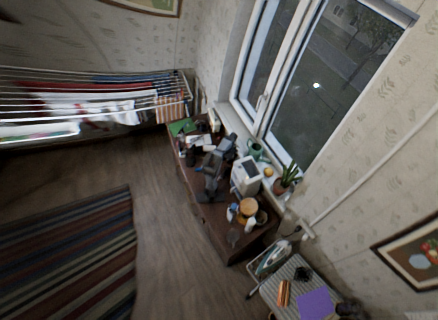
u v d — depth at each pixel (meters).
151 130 1.721
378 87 0.627
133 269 1.005
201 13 1.427
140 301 0.957
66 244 1.005
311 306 0.819
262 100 1.206
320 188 0.903
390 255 0.726
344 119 0.880
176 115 1.513
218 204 1.027
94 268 0.975
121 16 0.999
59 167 1.198
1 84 0.991
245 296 1.179
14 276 0.938
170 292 1.008
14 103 1.047
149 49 1.233
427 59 0.518
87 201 1.119
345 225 0.859
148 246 1.091
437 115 0.534
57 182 1.149
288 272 0.933
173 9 1.184
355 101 0.829
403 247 0.680
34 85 0.907
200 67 1.621
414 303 0.712
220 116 1.387
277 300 0.762
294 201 1.067
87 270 0.968
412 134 0.581
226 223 0.969
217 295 1.097
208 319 1.006
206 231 1.245
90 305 0.918
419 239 0.631
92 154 1.297
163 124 1.836
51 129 0.874
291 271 0.947
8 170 1.149
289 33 0.946
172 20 1.243
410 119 0.586
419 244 0.634
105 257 1.003
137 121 1.147
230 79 1.423
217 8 1.223
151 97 1.245
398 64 0.572
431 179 0.579
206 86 1.582
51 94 0.887
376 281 0.827
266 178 1.214
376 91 0.634
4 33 0.901
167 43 1.339
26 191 1.103
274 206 1.236
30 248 0.984
